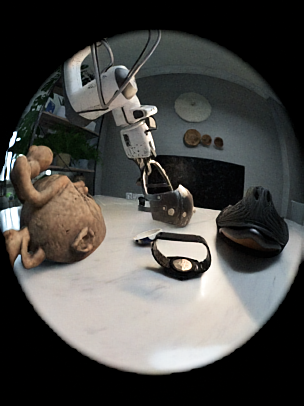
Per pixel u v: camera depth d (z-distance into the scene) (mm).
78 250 118
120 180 1481
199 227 341
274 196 909
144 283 118
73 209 130
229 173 953
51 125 619
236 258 163
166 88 1165
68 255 111
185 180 1085
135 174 1414
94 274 115
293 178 610
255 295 68
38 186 99
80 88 139
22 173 50
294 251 91
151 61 922
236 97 890
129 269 140
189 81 1055
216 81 928
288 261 81
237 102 906
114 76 122
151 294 102
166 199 322
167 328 61
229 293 90
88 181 1456
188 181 1078
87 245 144
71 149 898
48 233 89
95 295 84
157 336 52
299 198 561
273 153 837
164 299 96
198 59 716
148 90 1236
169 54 739
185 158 1062
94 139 1370
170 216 318
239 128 981
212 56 537
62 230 107
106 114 1358
